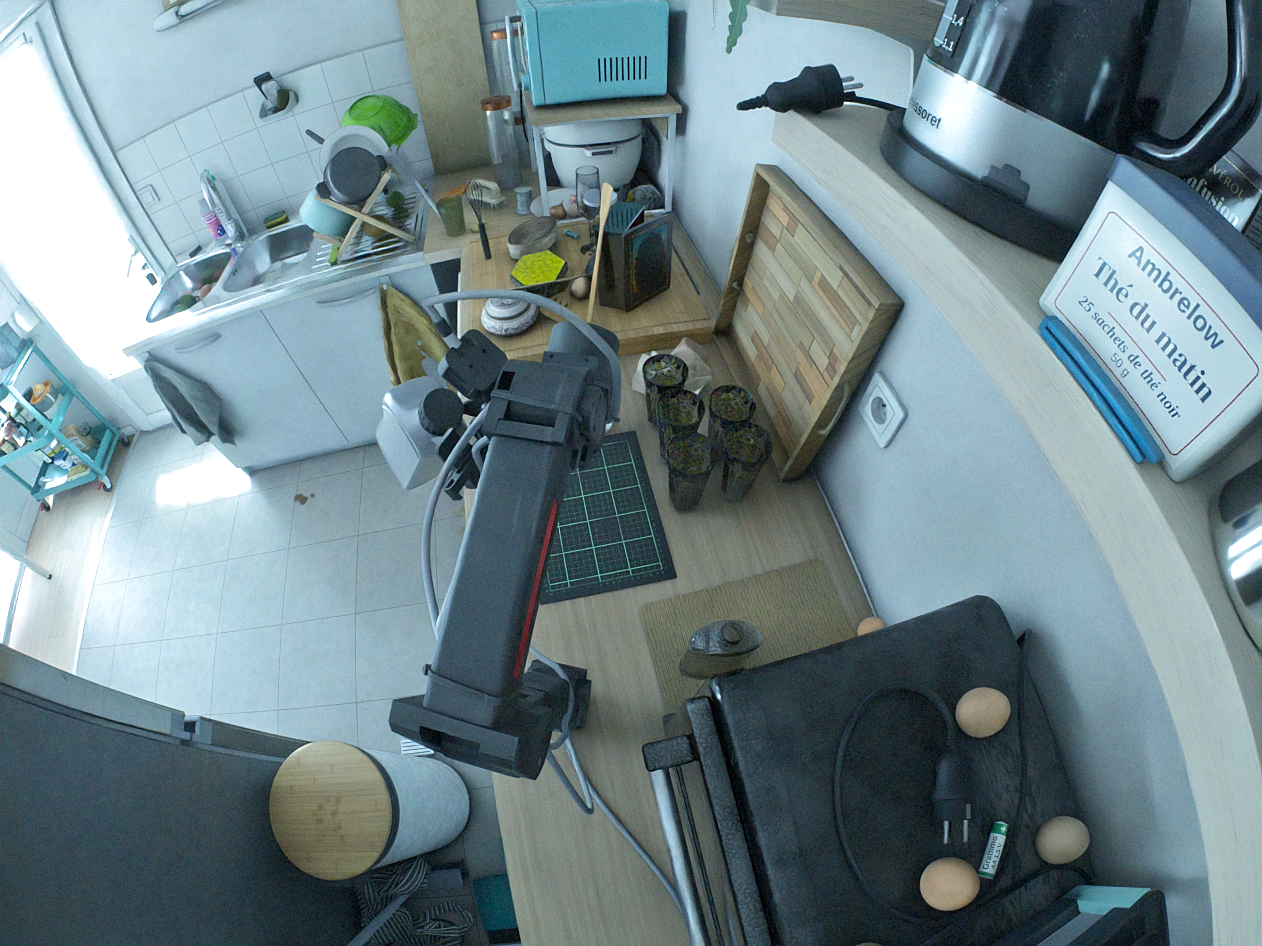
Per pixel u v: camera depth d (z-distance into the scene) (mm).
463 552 315
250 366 1528
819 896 304
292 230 1566
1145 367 143
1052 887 275
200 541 1853
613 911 543
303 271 1360
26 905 235
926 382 550
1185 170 131
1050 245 213
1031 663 431
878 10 287
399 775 994
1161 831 238
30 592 1674
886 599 721
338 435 1939
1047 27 138
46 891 283
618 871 572
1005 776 337
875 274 583
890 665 399
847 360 634
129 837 490
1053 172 189
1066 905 244
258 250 1554
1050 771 332
